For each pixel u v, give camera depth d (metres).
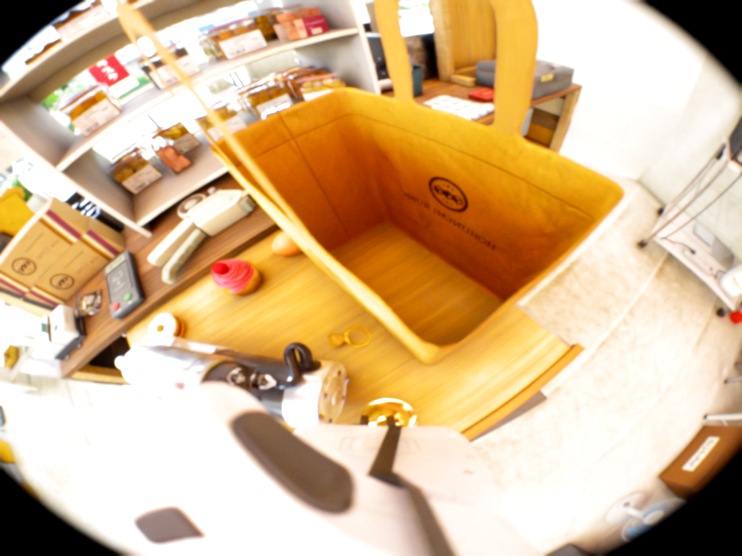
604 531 0.334
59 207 0.339
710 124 0.505
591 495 0.505
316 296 0.374
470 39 0.536
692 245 0.809
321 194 0.300
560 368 0.263
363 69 0.451
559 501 0.535
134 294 0.384
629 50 0.563
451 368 0.294
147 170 0.488
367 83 0.489
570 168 0.116
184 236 0.426
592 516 0.428
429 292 0.348
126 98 2.383
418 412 0.274
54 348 0.345
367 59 0.415
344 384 0.301
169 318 0.372
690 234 0.836
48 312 0.713
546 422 0.747
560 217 0.150
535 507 0.547
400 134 0.208
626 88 0.786
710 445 0.330
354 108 0.220
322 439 0.125
